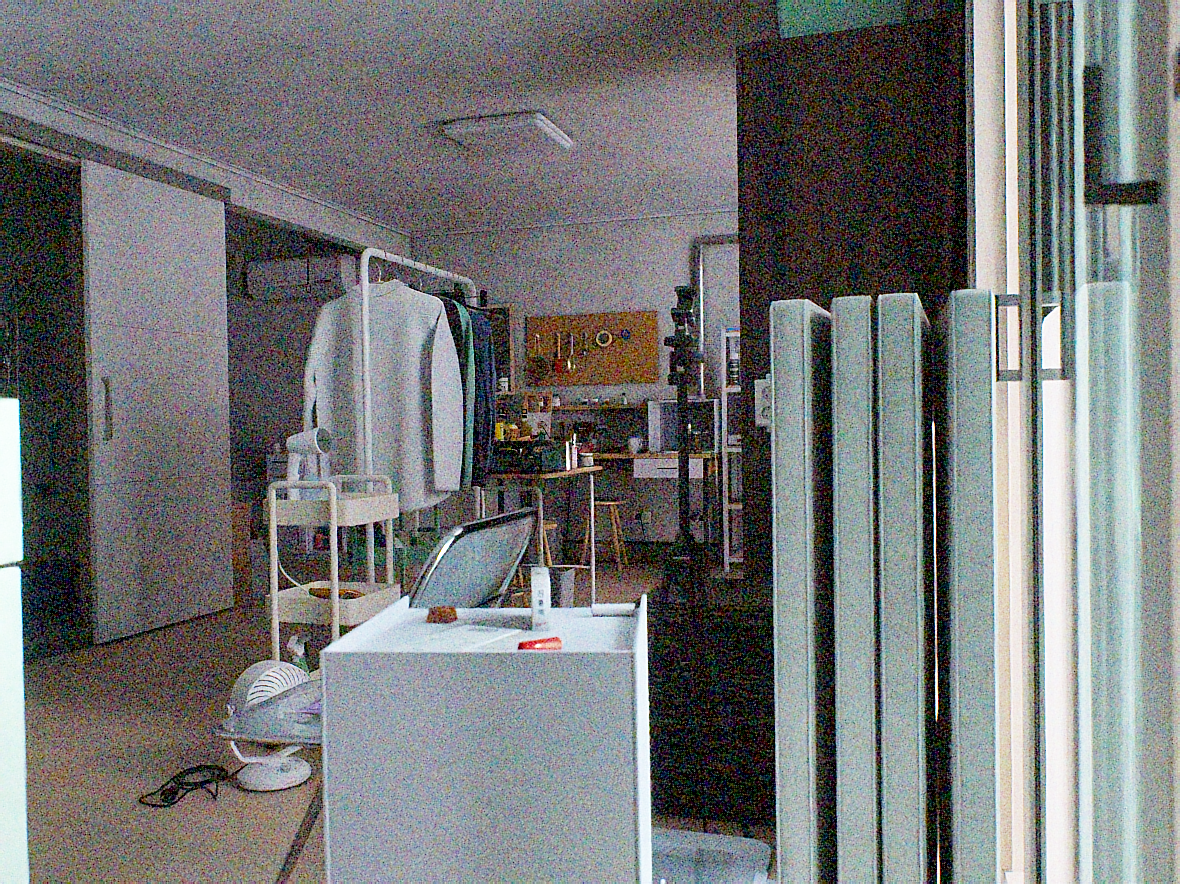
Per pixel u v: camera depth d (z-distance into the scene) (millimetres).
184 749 2921
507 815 930
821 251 2785
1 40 3567
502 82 4091
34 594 5130
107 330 4404
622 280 6730
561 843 926
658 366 6667
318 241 7432
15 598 615
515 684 927
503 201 6263
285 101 4283
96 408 4339
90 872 2115
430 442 3275
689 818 2350
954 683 1348
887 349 1361
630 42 3685
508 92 4215
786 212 2812
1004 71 2012
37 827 2361
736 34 3625
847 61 2753
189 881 2065
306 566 6765
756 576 2860
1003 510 2037
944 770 1594
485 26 3515
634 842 921
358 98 4260
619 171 5566
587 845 924
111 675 3824
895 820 1371
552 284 6884
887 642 1370
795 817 1419
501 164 5375
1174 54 470
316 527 7156
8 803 609
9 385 5348
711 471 6243
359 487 3327
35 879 2086
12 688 612
